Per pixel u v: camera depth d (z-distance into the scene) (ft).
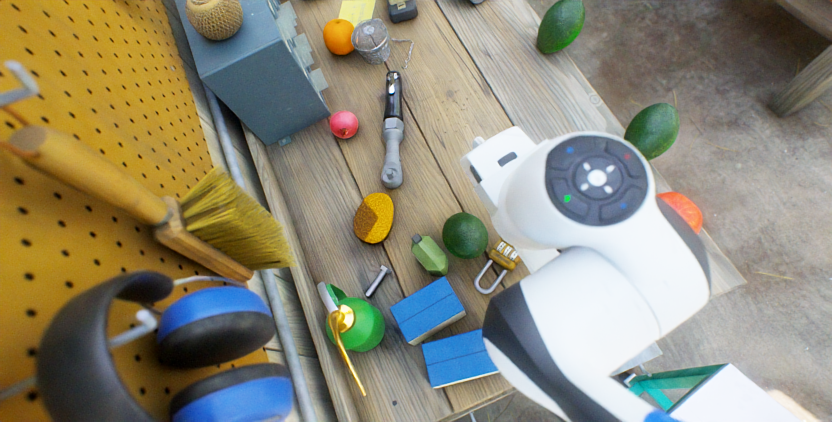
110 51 1.788
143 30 2.184
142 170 1.584
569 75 2.801
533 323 1.120
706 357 4.673
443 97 2.931
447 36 3.091
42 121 1.261
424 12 3.203
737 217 5.074
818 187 5.039
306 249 2.749
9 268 0.972
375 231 2.593
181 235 1.388
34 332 0.952
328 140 2.994
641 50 6.009
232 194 1.433
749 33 5.791
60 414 0.799
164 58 2.256
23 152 0.964
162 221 1.356
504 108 2.816
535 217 1.136
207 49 2.490
